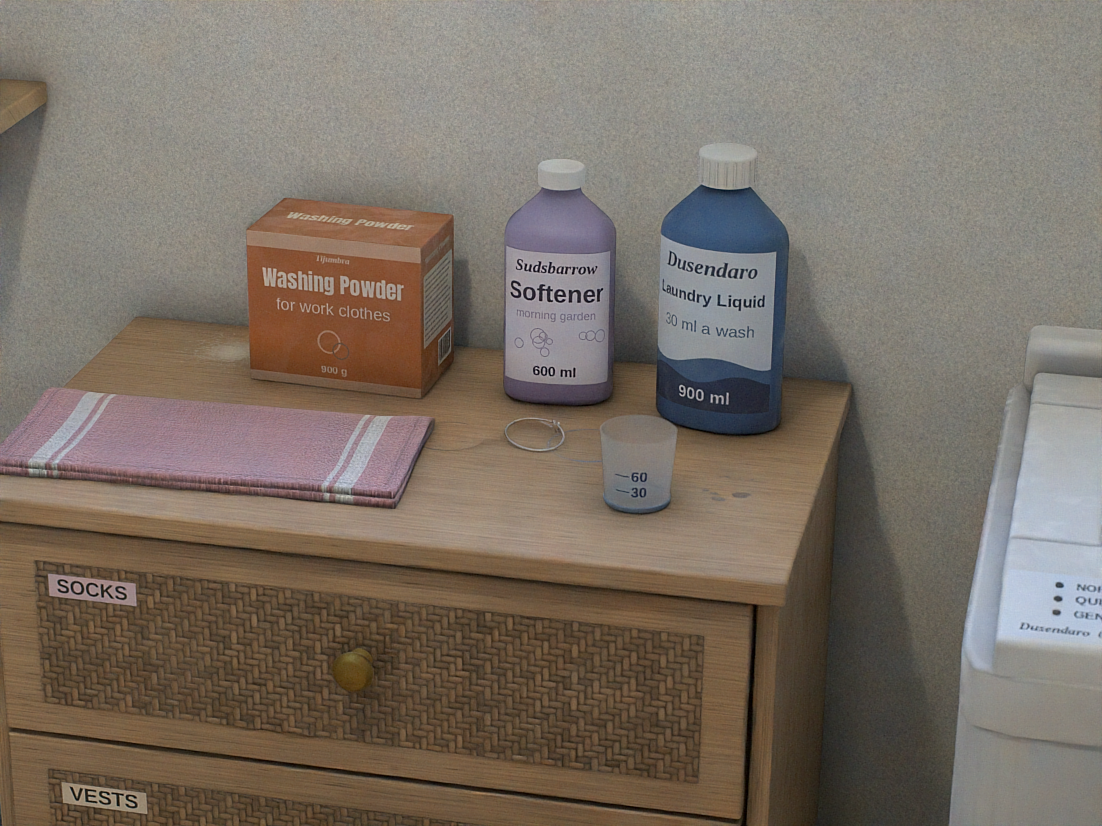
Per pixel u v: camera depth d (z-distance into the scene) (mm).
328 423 2414
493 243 2580
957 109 2434
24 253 2694
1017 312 2493
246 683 2312
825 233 2505
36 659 2352
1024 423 2353
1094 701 1920
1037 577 1979
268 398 2493
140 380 2529
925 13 2408
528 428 2436
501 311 2605
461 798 2310
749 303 2374
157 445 2365
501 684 2258
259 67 2566
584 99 2507
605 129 2514
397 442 2372
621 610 2210
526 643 2239
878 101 2447
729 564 2185
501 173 2552
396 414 2462
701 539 2228
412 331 2472
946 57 2419
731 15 2448
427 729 2290
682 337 2407
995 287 2488
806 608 2414
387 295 2465
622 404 2491
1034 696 1929
